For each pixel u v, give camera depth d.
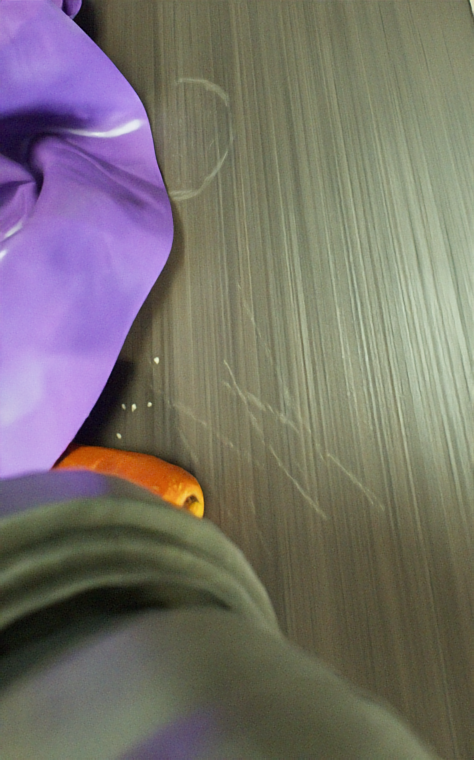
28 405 0.196
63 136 0.268
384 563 0.182
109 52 0.299
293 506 0.197
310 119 0.245
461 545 0.177
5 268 0.187
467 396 0.190
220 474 0.209
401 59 0.240
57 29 0.236
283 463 0.203
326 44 0.255
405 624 0.175
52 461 0.203
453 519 0.180
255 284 0.229
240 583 0.076
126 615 0.060
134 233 0.222
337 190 0.230
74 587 0.058
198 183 0.253
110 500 0.068
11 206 0.233
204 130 0.262
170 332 0.234
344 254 0.220
